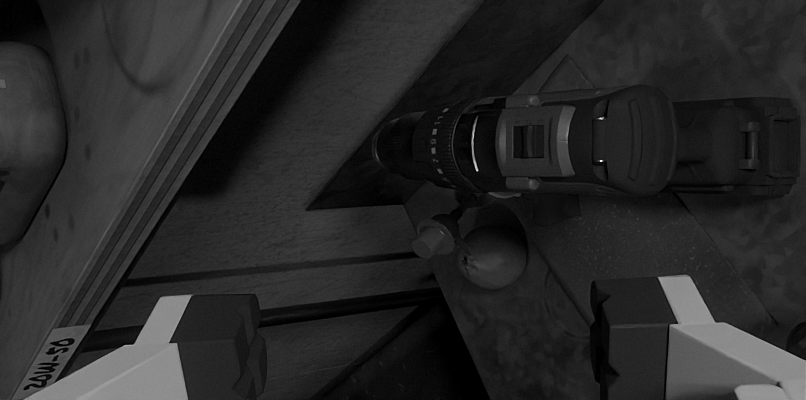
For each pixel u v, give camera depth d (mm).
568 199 739
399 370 1218
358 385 1293
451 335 1133
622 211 713
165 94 302
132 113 324
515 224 807
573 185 466
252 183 792
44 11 393
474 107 521
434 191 890
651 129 440
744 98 588
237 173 768
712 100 606
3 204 391
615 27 713
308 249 959
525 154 471
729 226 644
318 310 939
